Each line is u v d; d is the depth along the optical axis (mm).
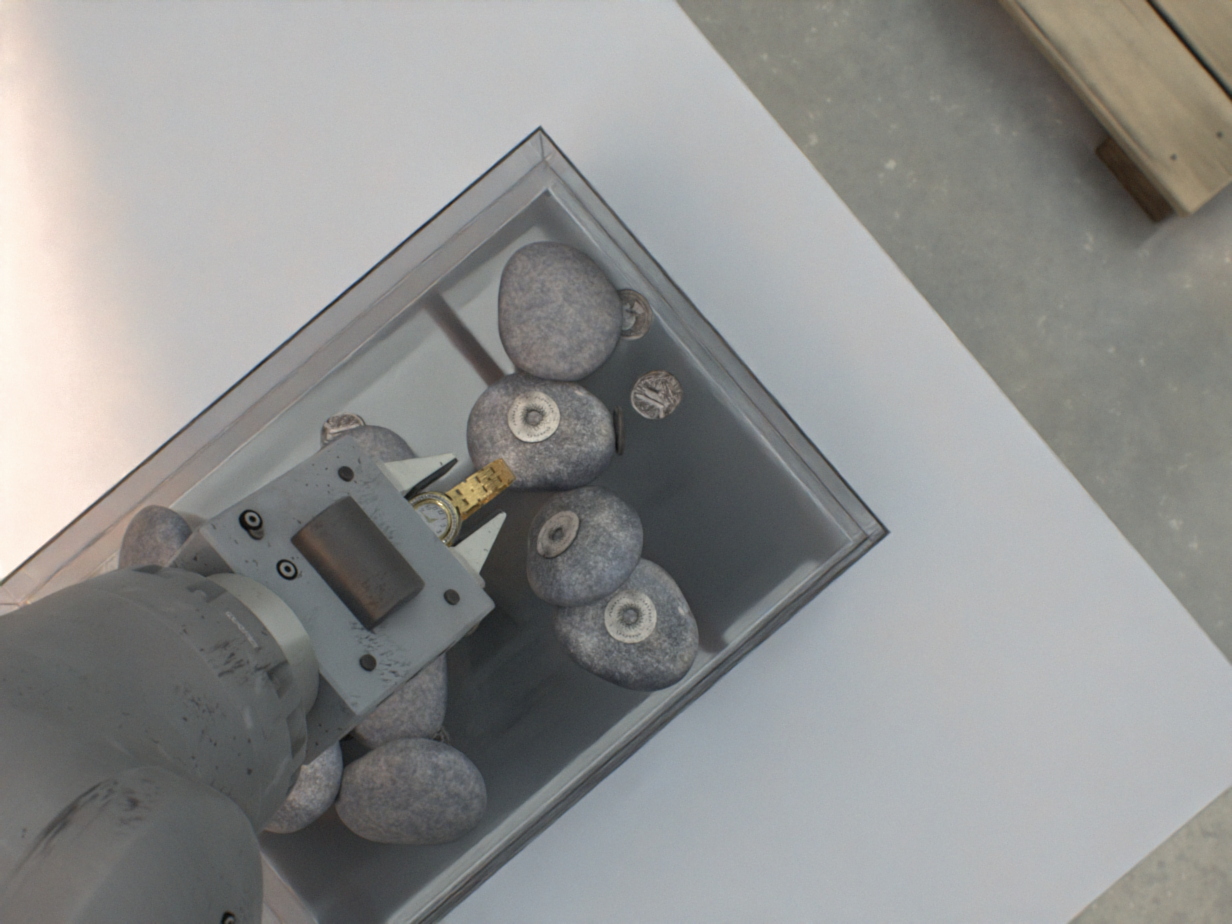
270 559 672
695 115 1062
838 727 1042
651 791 1040
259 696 604
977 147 1823
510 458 953
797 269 1057
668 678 957
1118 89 1732
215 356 1056
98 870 493
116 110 1064
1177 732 1040
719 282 1057
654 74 1064
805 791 1040
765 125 1062
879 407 1052
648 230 1059
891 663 1044
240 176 1062
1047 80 1827
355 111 1064
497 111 1063
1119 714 1041
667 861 1038
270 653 615
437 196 1061
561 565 930
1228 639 1794
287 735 615
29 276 1059
